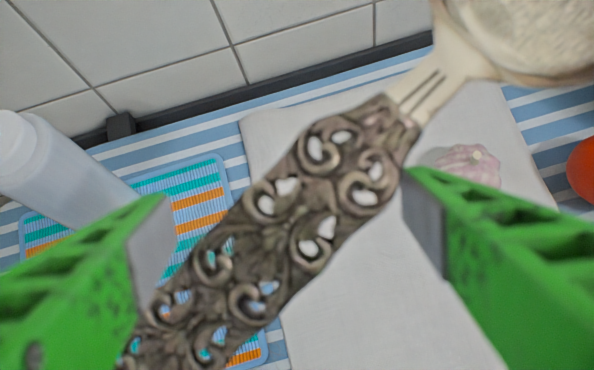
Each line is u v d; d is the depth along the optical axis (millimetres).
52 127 332
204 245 104
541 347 52
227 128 494
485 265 65
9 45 432
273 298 102
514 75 108
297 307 419
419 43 564
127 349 111
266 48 521
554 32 120
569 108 450
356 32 533
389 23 534
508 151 440
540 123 449
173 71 518
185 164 482
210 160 480
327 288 421
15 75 466
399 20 533
